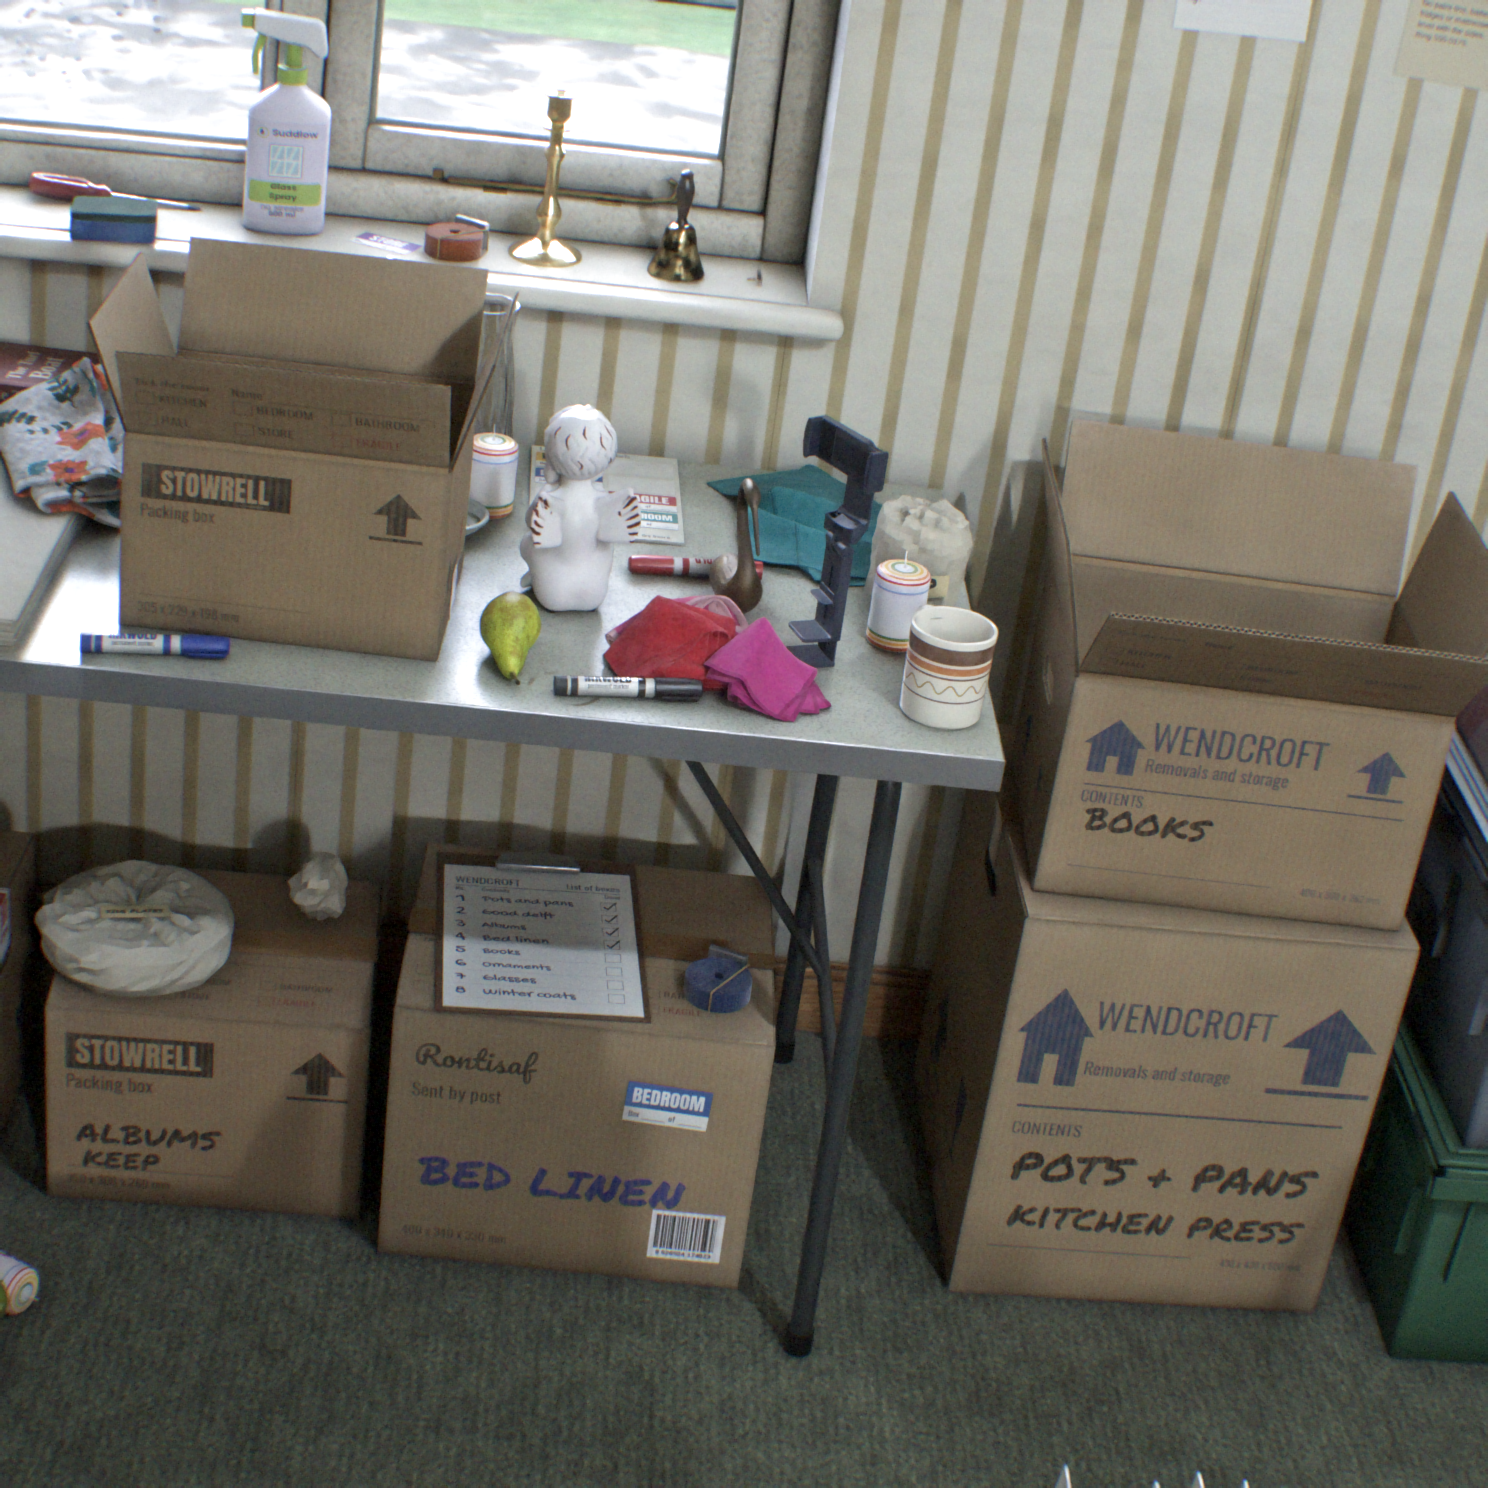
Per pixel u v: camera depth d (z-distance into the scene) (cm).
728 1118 282.0
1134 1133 287.5
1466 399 303.6
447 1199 287.1
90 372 275.7
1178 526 291.9
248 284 258.9
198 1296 279.9
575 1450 266.7
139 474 241.3
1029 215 292.8
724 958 286.9
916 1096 330.3
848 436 252.0
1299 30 283.3
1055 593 285.2
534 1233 289.2
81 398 275.2
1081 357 300.6
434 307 259.7
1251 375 301.9
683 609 252.8
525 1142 283.6
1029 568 312.7
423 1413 268.7
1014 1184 290.0
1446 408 304.1
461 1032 276.9
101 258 288.1
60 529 259.0
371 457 240.2
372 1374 272.9
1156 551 292.3
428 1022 276.4
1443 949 290.0
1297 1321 299.1
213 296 258.9
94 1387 265.2
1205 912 278.5
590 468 255.8
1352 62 285.1
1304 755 270.2
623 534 259.8
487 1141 283.5
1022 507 309.0
